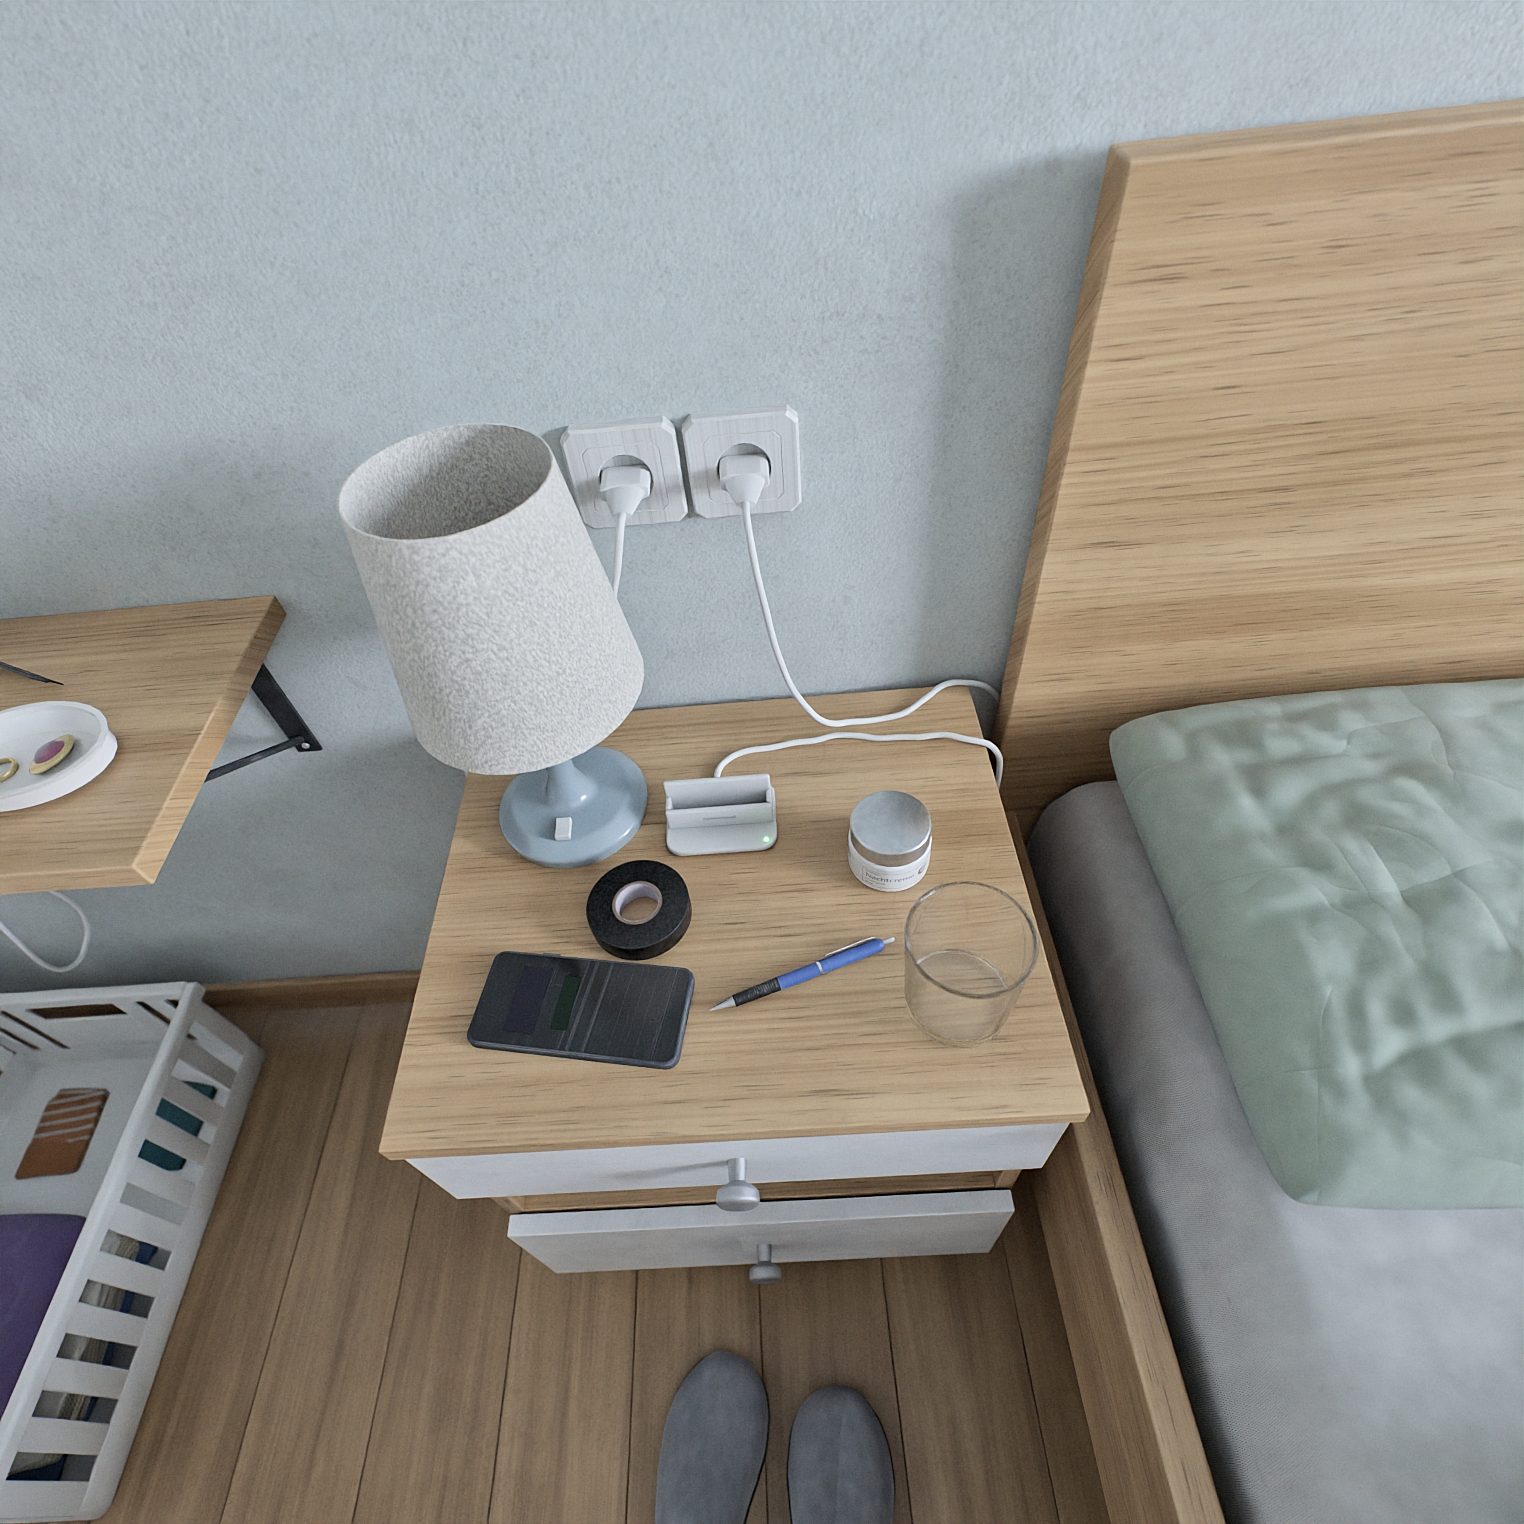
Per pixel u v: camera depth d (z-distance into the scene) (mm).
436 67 452
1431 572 669
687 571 704
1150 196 467
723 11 438
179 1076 1199
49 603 711
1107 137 484
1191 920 612
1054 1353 912
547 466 539
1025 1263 968
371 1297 1003
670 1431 860
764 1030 594
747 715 792
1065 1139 707
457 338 558
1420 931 535
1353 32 452
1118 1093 714
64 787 569
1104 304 510
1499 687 667
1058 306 553
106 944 1140
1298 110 477
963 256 529
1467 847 562
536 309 546
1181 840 634
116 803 569
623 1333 958
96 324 546
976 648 778
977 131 480
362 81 456
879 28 445
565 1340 958
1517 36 455
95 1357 934
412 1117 576
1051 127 480
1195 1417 610
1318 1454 491
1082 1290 694
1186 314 515
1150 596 680
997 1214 748
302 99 461
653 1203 767
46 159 479
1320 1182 492
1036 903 817
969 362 579
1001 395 597
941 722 765
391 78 455
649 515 650
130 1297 996
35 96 457
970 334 565
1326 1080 508
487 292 537
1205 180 462
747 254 525
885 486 649
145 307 539
